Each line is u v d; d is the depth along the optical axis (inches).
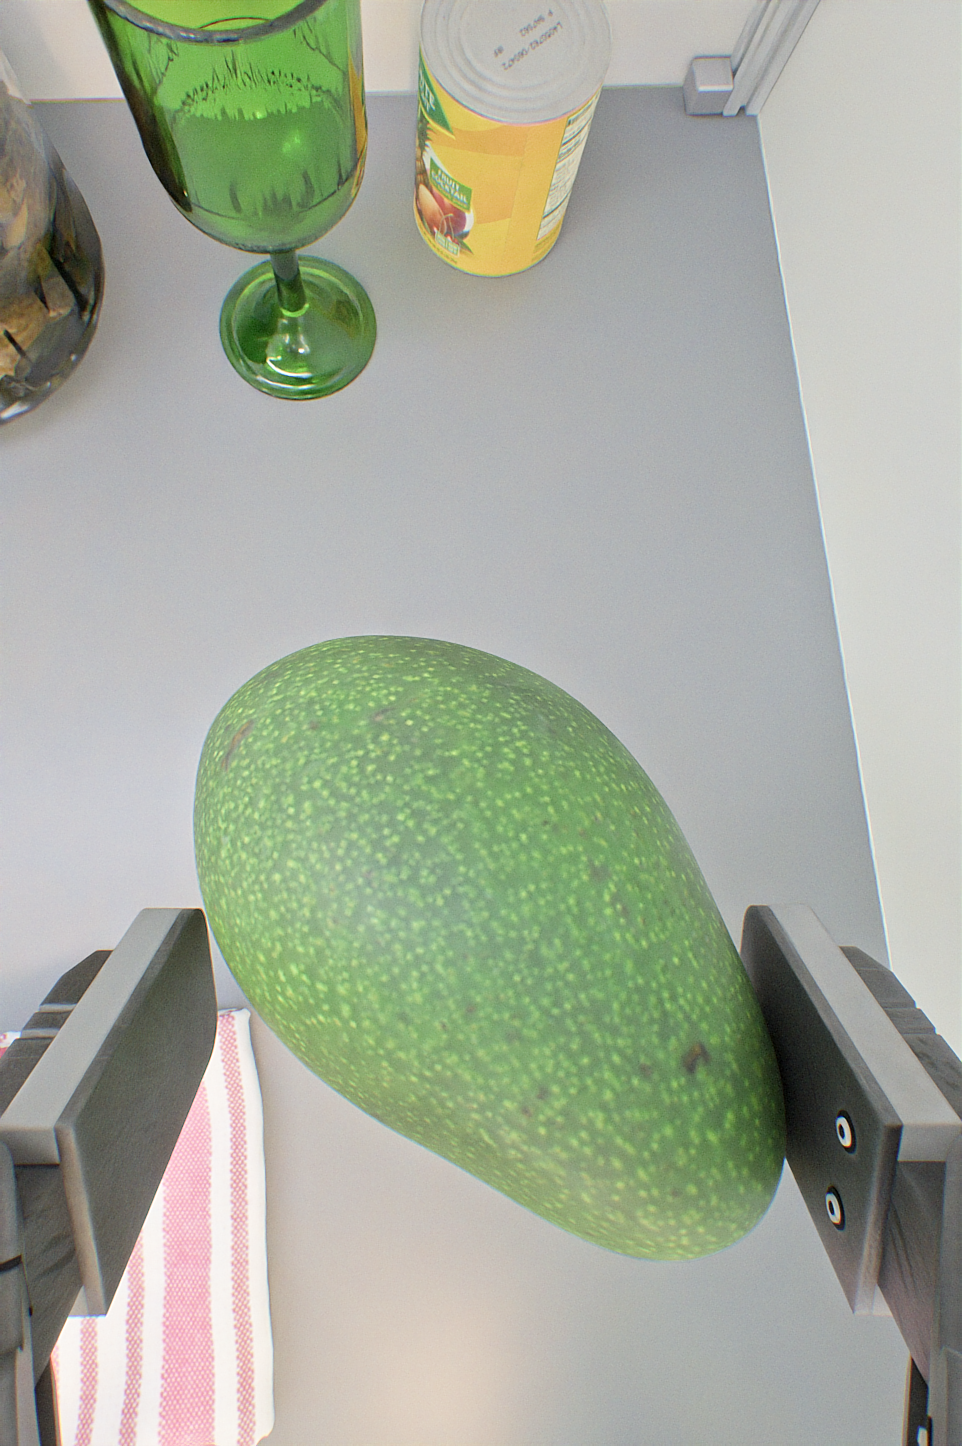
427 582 15.83
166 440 15.72
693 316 16.97
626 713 15.86
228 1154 13.79
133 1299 13.50
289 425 15.97
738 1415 14.54
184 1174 13.79
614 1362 14.47
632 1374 14.47
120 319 15.93
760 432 16.78
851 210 14.73
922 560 13.72
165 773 15.00
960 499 12.70
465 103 12.68
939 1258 2.37
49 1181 2.79
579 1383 14.38
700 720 15.96
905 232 13.37
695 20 16.11
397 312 16.43
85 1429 12.98
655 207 17.19
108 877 14.70
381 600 15.71
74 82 16.01
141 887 14.73
